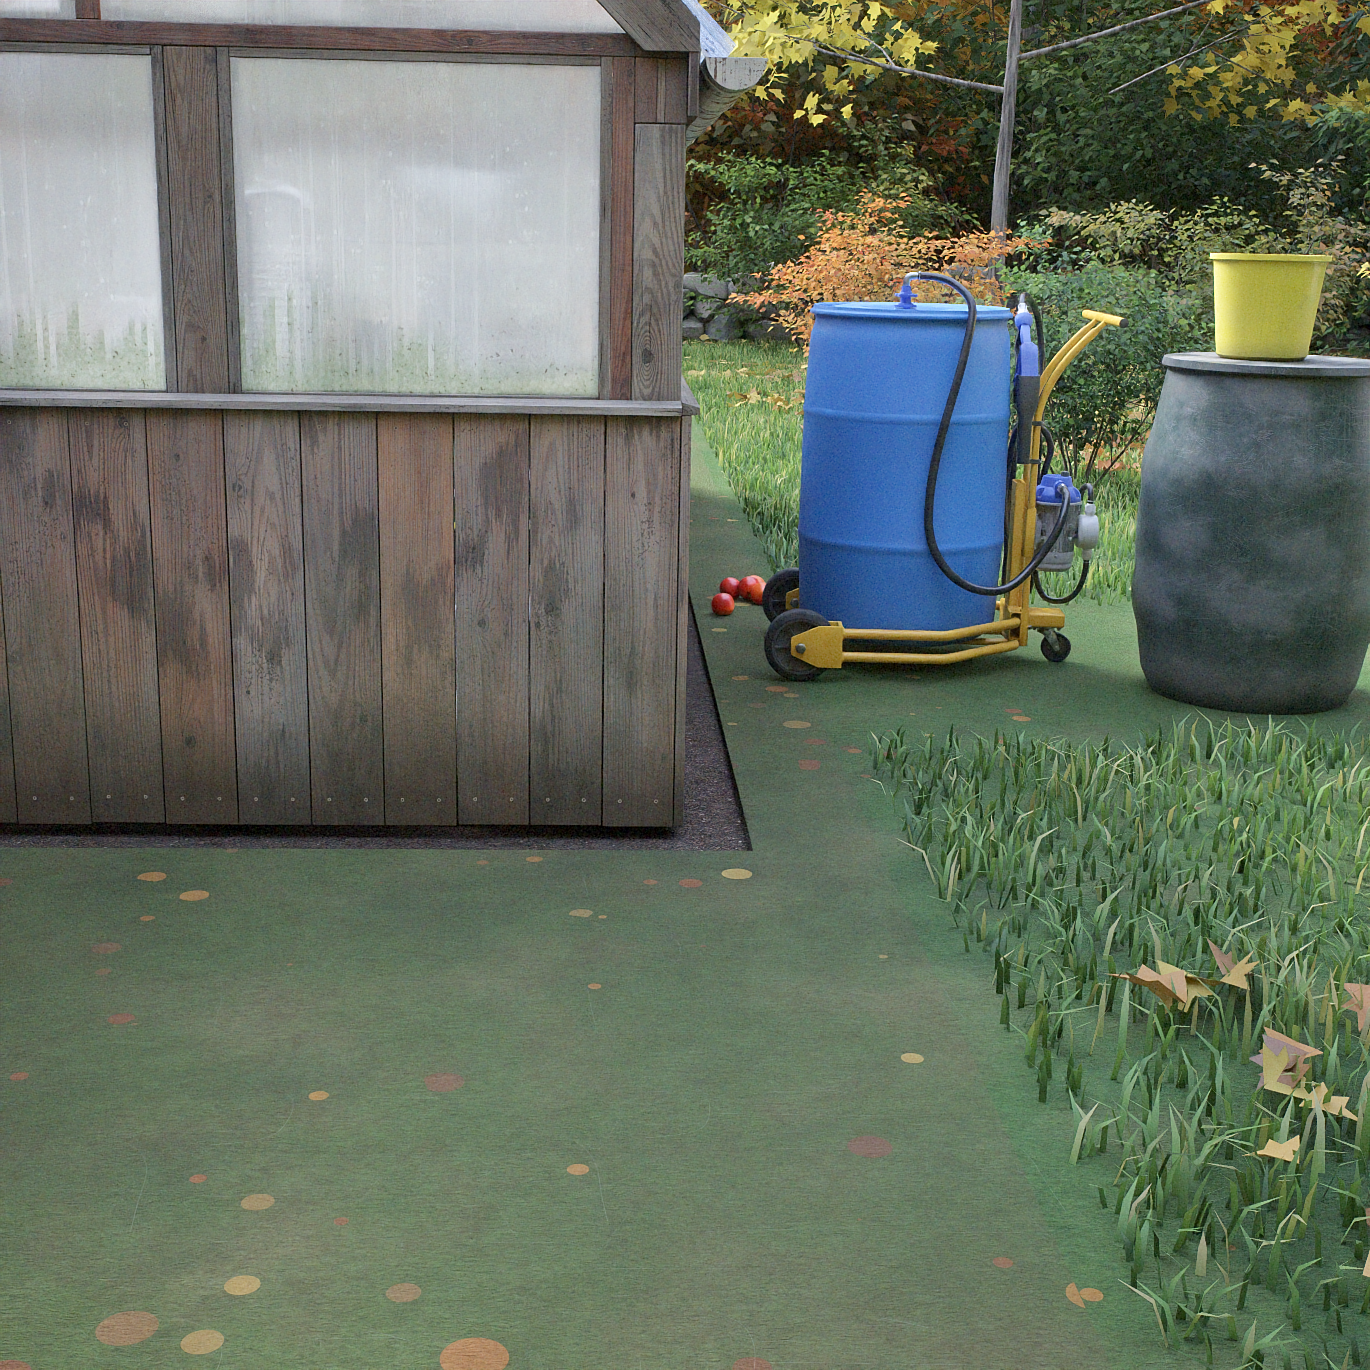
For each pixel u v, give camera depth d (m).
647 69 3.100
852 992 2.691
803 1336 1.849
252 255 3.155
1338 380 4.132
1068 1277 1.964
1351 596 4.239
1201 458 4.223
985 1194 2.131
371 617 3.286
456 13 3.076
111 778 3.336
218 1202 2.078
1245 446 4.165
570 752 3.364
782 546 6.312
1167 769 3.689
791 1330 1.859
